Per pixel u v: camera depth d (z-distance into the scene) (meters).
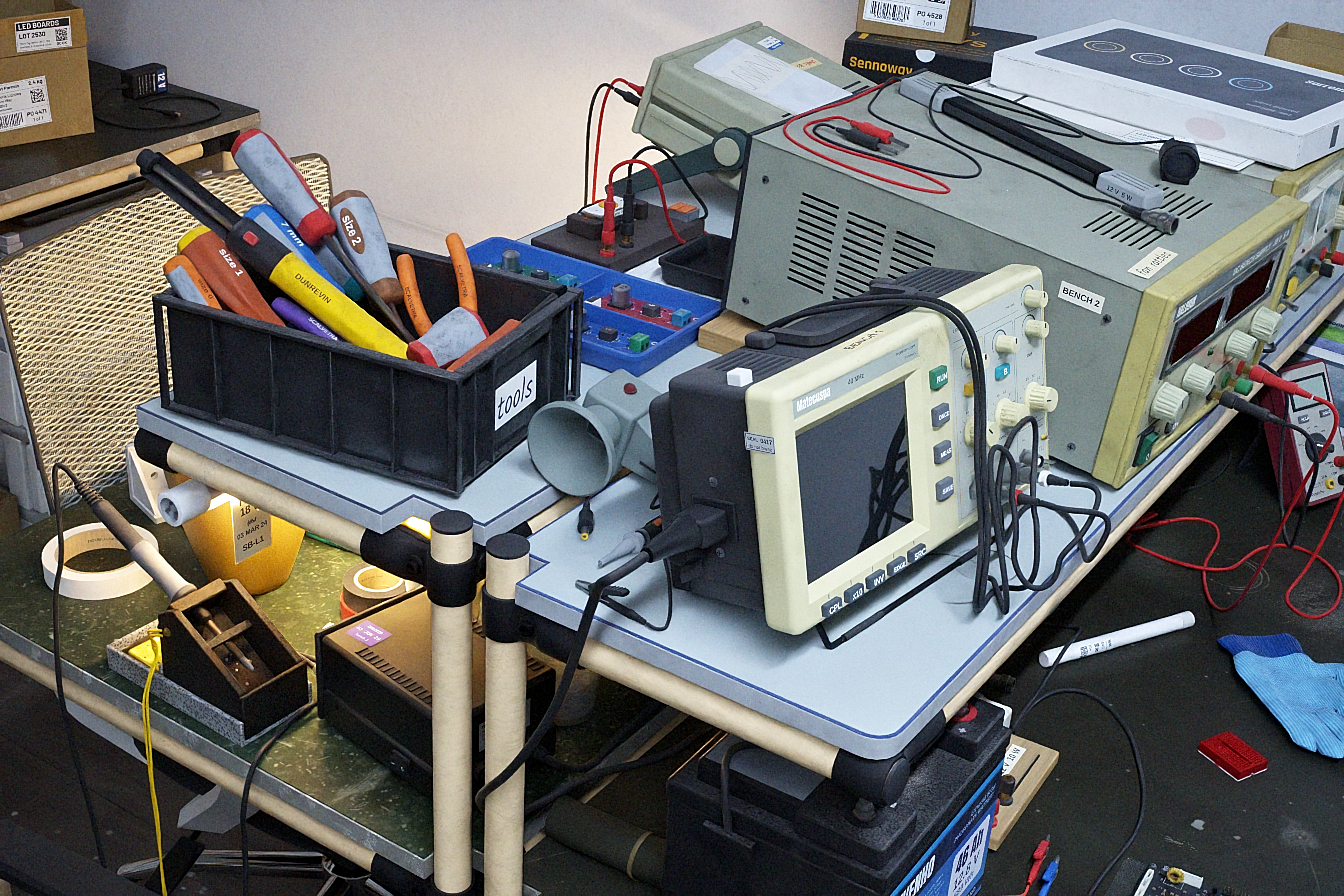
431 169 2.738
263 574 1.597
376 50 2.714
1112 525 1.279
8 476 2.779
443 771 1.264
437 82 2.667
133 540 1.465
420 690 1.355
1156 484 1.370
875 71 1.994
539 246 1.605
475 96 2.634
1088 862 1.367
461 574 1.185
